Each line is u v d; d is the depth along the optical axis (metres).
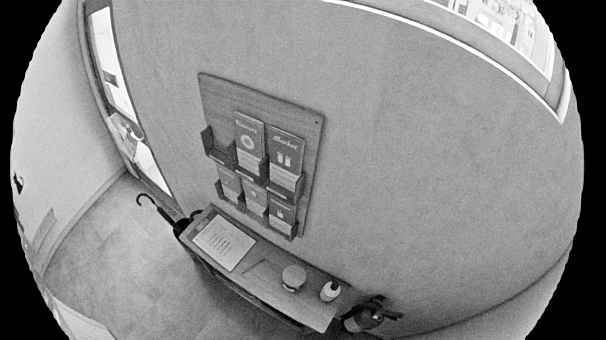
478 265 0.542
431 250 0.619
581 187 0.164
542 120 0.244
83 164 1.844
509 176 0.355
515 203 0.371
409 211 0.576
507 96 0.280
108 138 2.078
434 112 0.390
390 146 0.493
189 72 0.688
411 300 0.879
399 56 0.363
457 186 0.451
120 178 2.395
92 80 1.472
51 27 0.673
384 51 0.372
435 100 0.375
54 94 1.196
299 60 0.476
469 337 0.631
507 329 0.401
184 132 0.962
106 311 1.345
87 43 1.158
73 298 1.257
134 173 2.381
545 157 0.270
